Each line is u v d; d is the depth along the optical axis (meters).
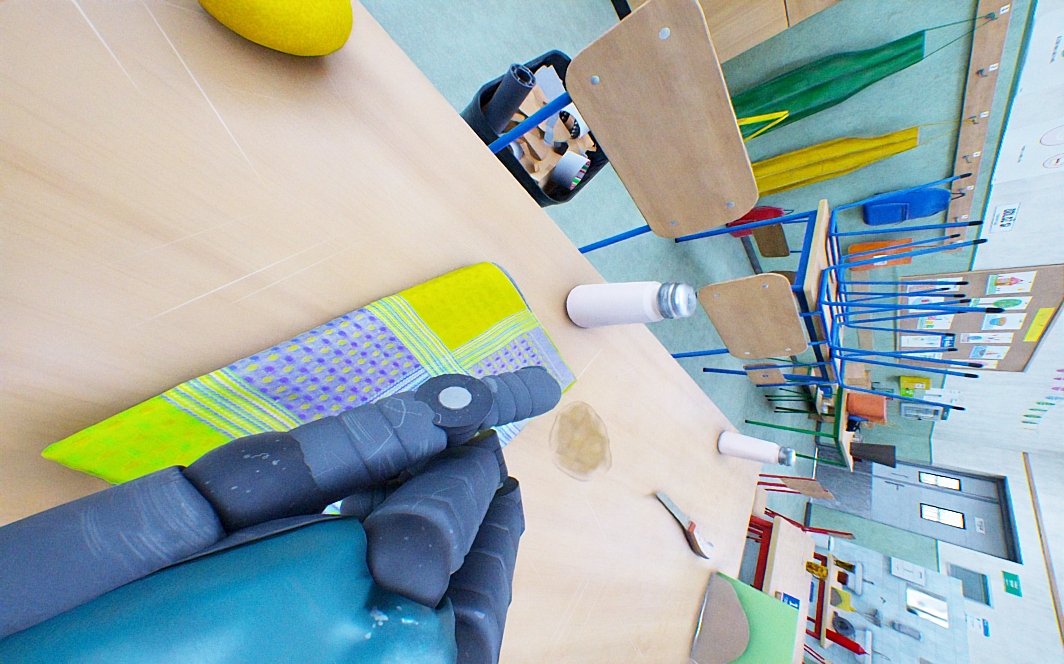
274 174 0.173
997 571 4.190
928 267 2.750
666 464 0.476
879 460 3.009
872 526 5.039
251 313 0.167
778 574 1.468
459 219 0.248
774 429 4.089
